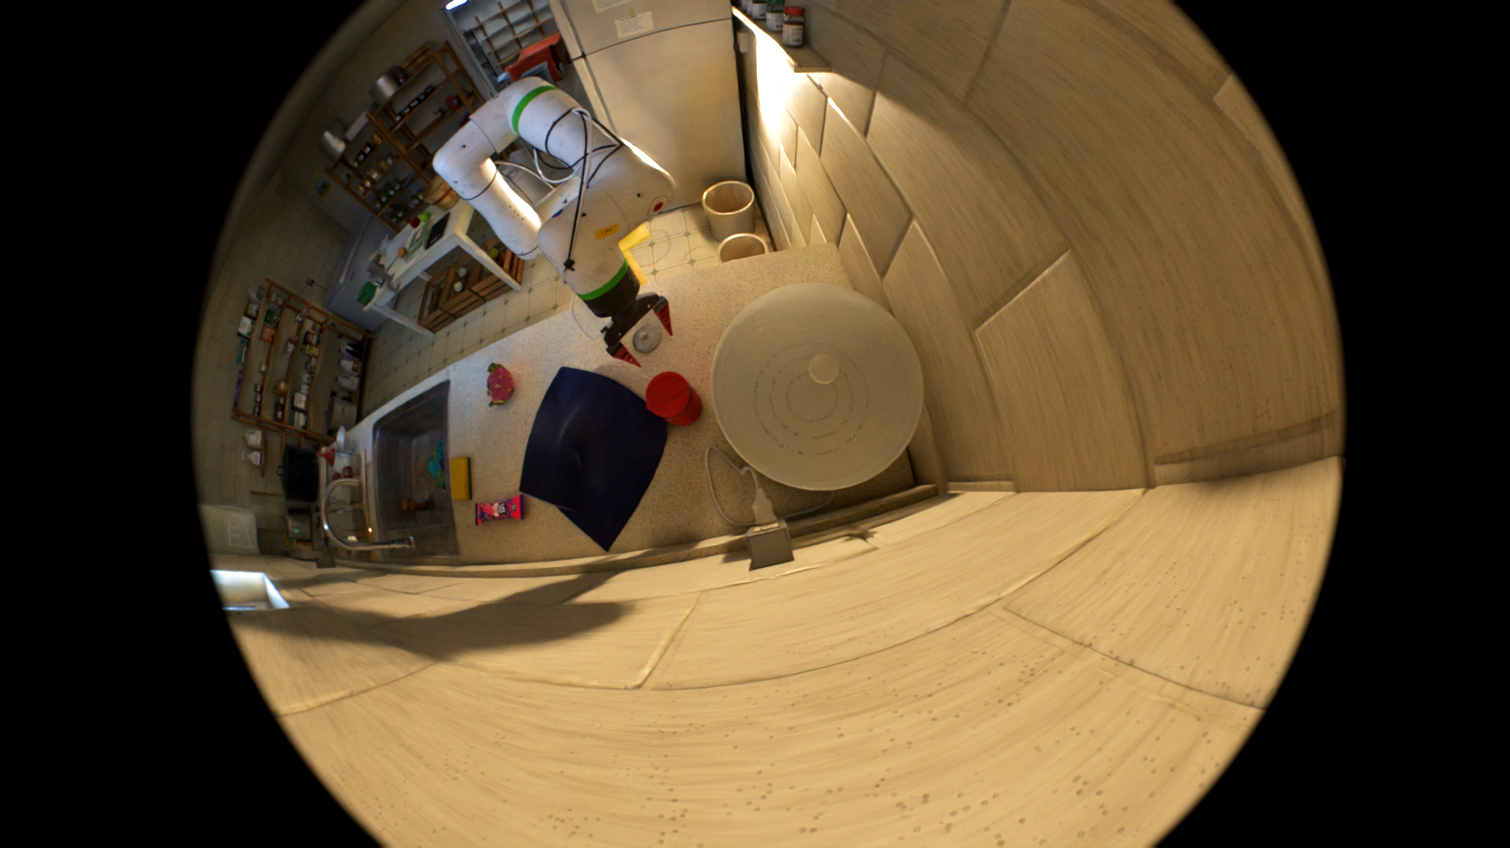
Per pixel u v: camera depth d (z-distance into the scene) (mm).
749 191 1603
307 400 913
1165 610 50
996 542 226
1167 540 84
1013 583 152
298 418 791
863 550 350
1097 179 131
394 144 872
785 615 223
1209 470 88
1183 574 56
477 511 636
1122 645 55
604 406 692
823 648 160
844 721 92
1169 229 87
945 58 200
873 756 69
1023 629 109
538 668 154
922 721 78
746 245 1640
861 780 59
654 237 1843
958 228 344
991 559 199
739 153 1542
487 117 310
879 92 352
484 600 333
